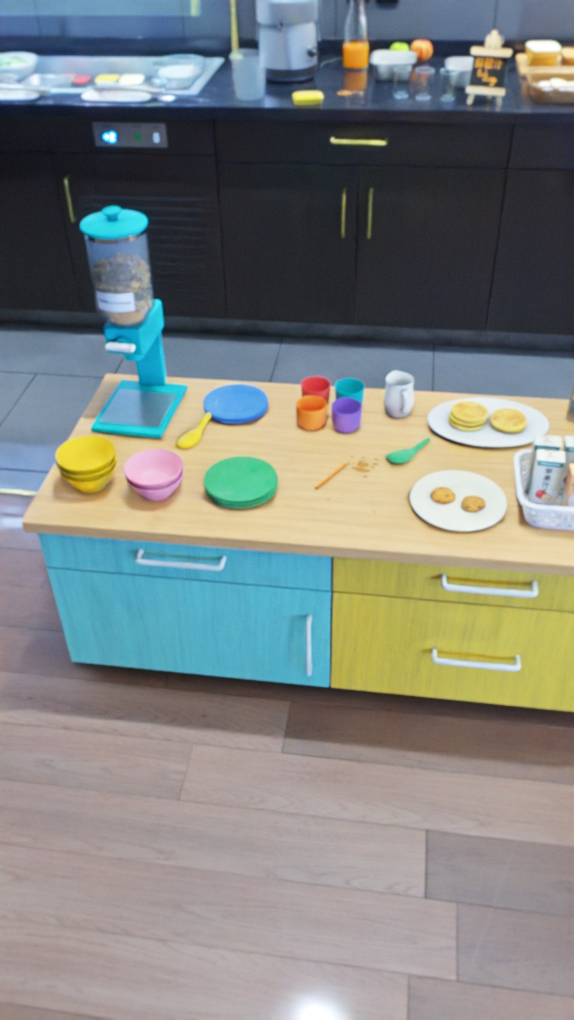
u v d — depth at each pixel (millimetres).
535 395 3164
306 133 2958
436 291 3251
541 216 3021
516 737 2035
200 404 2151
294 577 1854
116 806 1921
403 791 1933
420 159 2958
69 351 3492
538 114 2788
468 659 1939
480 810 1893
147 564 1838
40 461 2920
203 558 1857
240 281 3339
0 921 1730
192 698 2144
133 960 1667
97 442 1905
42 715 2115
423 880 1775
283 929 1706
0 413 3155
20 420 3115
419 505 1808
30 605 2402
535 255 3111
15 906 1753
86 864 1818
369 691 2148
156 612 1989
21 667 2233
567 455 1771
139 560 1838
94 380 3317
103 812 1910
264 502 1851
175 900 1755
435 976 1632
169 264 3336
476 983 1621
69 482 1853
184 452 1997
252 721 2087
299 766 1988
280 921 1718
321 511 1823
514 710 2095
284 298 3358
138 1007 1602
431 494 1832
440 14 3305
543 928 1695
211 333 3579
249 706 2122
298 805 1912
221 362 3397
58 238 3334
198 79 3446
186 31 3468
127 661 2118
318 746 2028
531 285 3184
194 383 2228
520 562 1696
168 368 3371
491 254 3132
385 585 1831
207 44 3464
